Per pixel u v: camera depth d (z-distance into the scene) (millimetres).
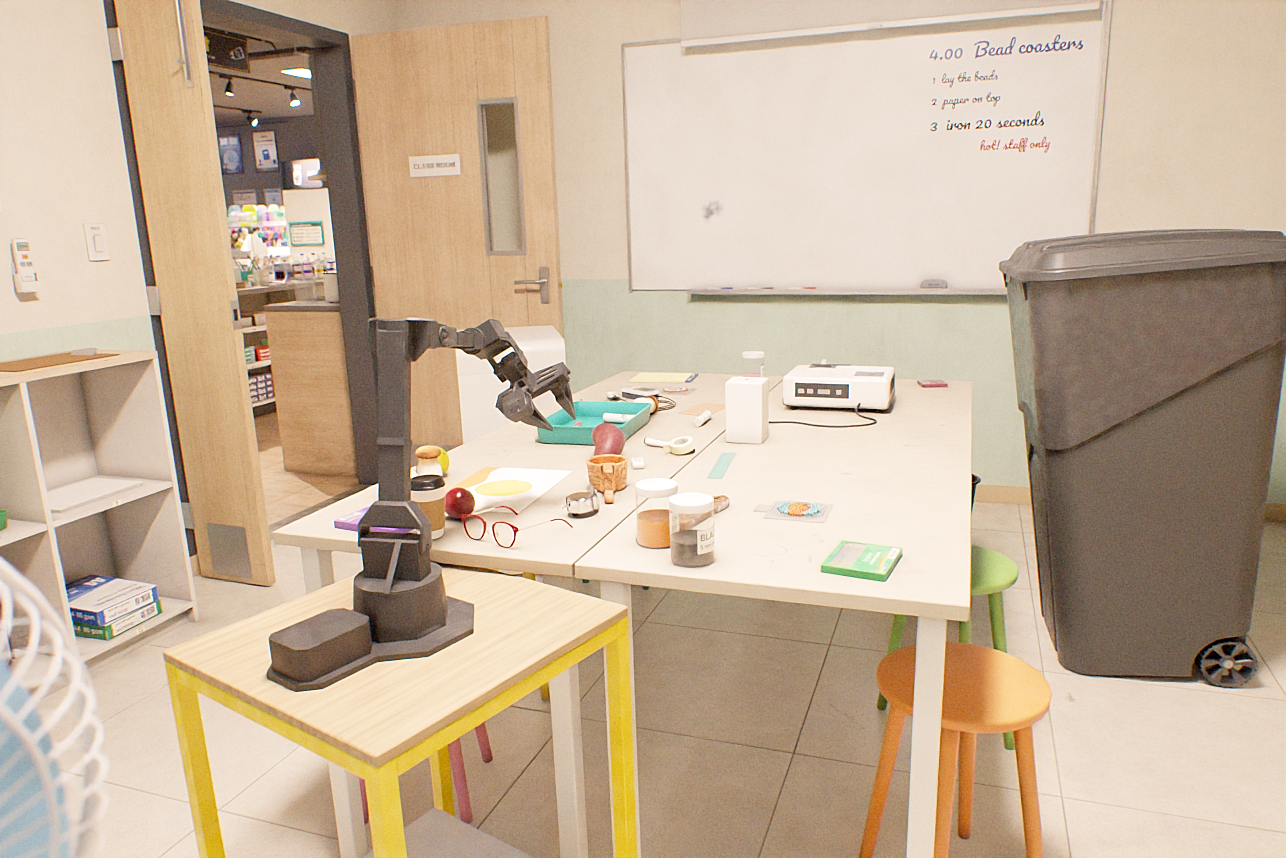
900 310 3974
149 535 2986
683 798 2028
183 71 2887
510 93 3891
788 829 1915
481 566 1497
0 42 2629
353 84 4144
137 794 2089
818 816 1954
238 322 3081
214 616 3057
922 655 1314
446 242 4146
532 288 4074
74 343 2909
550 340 3145
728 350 4273
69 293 2883
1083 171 3604
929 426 2296
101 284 2990
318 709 1085
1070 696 2407
